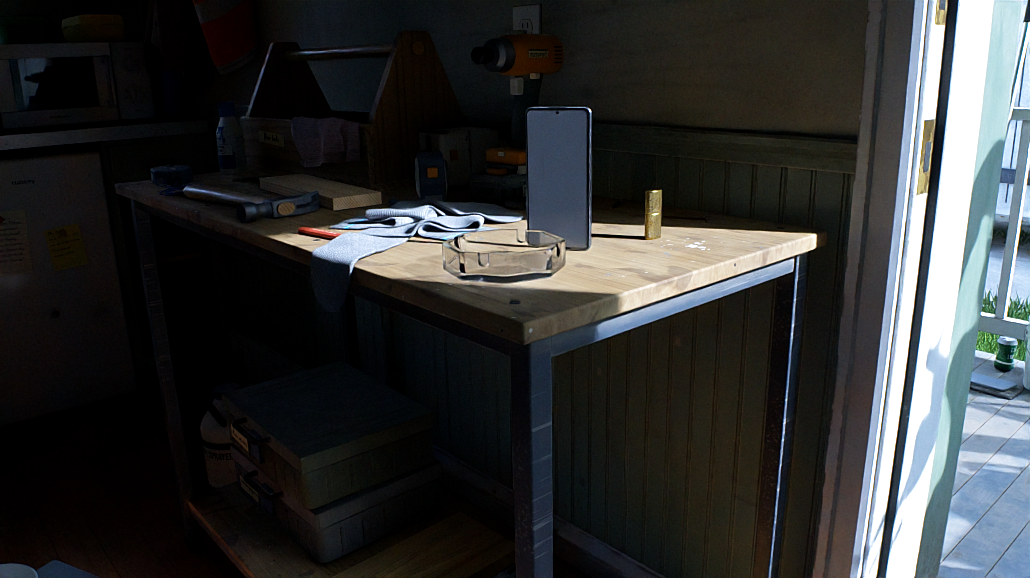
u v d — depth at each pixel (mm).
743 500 1201
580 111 849
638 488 1372
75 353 2416
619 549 1442
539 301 709
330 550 1478
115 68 2408
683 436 1268
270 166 1612
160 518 1902
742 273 895
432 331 1775
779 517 1082
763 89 1039
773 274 943
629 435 1362
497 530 1594
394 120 1359
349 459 1477
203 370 2814
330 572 1466
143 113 2491
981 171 1310
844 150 956
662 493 1330
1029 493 1914
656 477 1333
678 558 1332
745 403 1162
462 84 1518
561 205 884
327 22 1857
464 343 1687
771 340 1107
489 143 1366
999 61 1274
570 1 1265
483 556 1489
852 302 979
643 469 1353
